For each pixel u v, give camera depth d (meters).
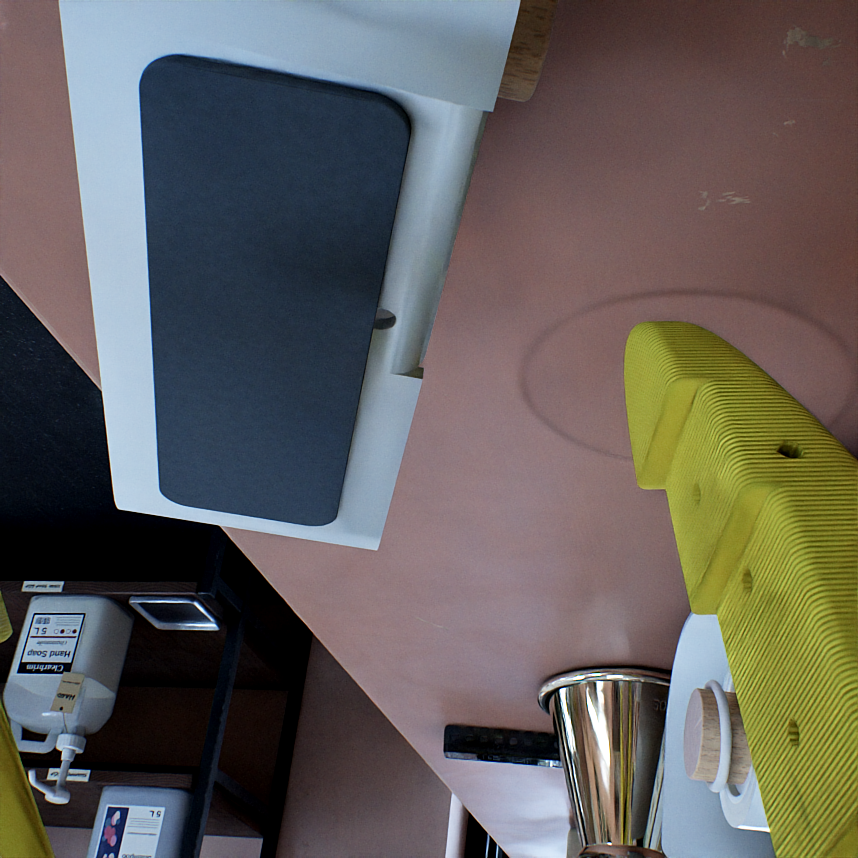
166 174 0.091
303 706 2.797
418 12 0.079
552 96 0.149
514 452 0.224
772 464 0.078
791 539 0.074
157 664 2.750
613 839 0.303
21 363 2.115
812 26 0.136
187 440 0.121
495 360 0.199
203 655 2.665
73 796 2.488
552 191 0.164
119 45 0.083
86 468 2.433
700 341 0.088
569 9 0.138
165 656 2.697
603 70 0.145
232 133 0.087
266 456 0.122
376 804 2.647
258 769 2.747
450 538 0.258
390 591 0.286
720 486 0.081
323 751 2.734
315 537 0.138
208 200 0.092
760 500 0.078
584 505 0.239
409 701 0.354
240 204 0.093
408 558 0.269
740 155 0.154
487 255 0.177
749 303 0.180
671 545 0.250
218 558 2.400
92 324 0.202
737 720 0.240
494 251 0.176
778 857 0.077
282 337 0.106
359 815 2.644
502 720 0.360
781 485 0.077
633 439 0.093
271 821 2.620
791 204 0.161
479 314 0.189
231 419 0.117
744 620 0.082
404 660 0.325
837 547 0.074
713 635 0.281
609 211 0.166
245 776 2.746
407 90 0.084
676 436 0.088
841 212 0.161
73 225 0.180
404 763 2.678
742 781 0.241
